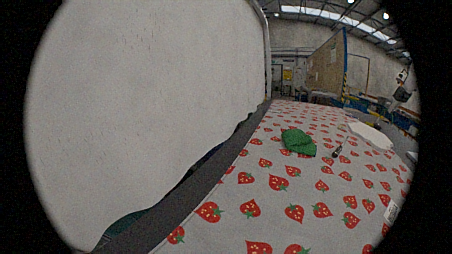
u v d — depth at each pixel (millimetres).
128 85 115
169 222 131
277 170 233
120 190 115
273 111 656
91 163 82
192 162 285
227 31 297
